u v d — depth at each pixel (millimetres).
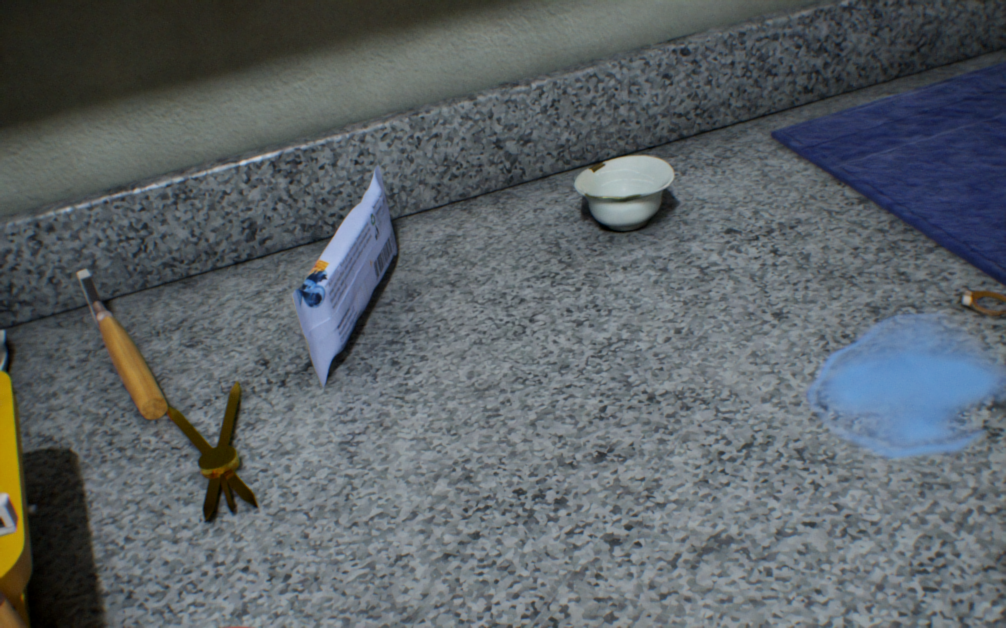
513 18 813
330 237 828
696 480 546
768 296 669
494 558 524
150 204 779
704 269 706
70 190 780
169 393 687
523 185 848
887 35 878
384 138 804
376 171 757
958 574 471
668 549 510
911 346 605
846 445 549
